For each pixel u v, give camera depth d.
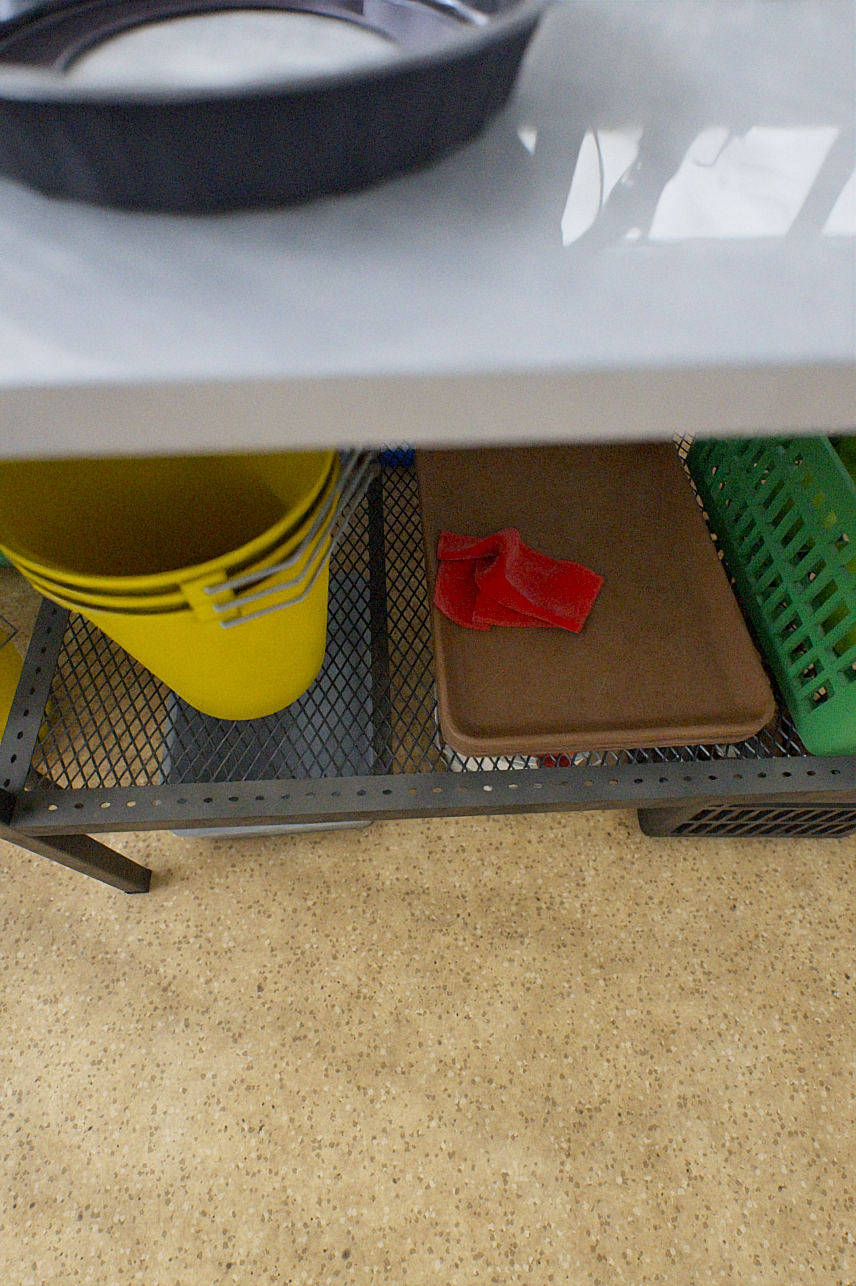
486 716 0.640
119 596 0.416
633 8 0.333
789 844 0.993
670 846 0.991
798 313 0.199
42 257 0.214
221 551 0.699
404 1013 0.876
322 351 0.189
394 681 1.134
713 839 0.996
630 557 0.742
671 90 0.282
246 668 0.550
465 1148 0.802
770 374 0.193
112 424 0.198
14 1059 0.848
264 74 0.180
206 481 0.626
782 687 0.691
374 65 0.184
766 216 0.228
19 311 0.199
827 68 0.294
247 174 0.212
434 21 0.319
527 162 0.248
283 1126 0.813
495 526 0.766
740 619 0.674
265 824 0.652
